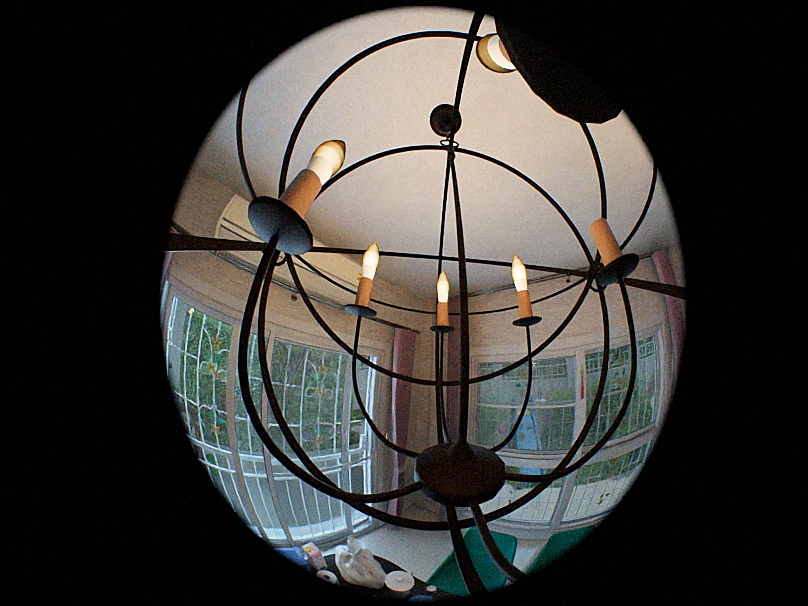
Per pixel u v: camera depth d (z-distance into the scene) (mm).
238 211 421
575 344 971
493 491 71
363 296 254
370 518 876
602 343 801
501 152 491
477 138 460
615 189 344
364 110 361
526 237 933
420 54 177
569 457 100
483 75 223
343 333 1163
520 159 493
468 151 295
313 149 462
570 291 1112
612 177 305
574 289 1087
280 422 110
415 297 2066
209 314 384
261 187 532
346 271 1067
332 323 1107
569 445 724
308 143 427
